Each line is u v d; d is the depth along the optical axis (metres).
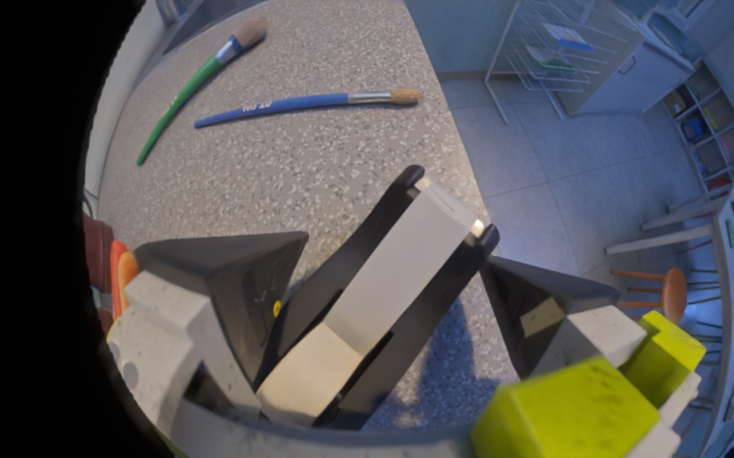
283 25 0.159
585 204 1.244
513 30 1.020
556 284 0.057
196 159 0.107
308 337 0.054
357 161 0.131
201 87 0.122
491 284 0.084
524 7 0.867
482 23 0.942
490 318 0.119
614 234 1.230
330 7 0.176
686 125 1.744
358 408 0.057
